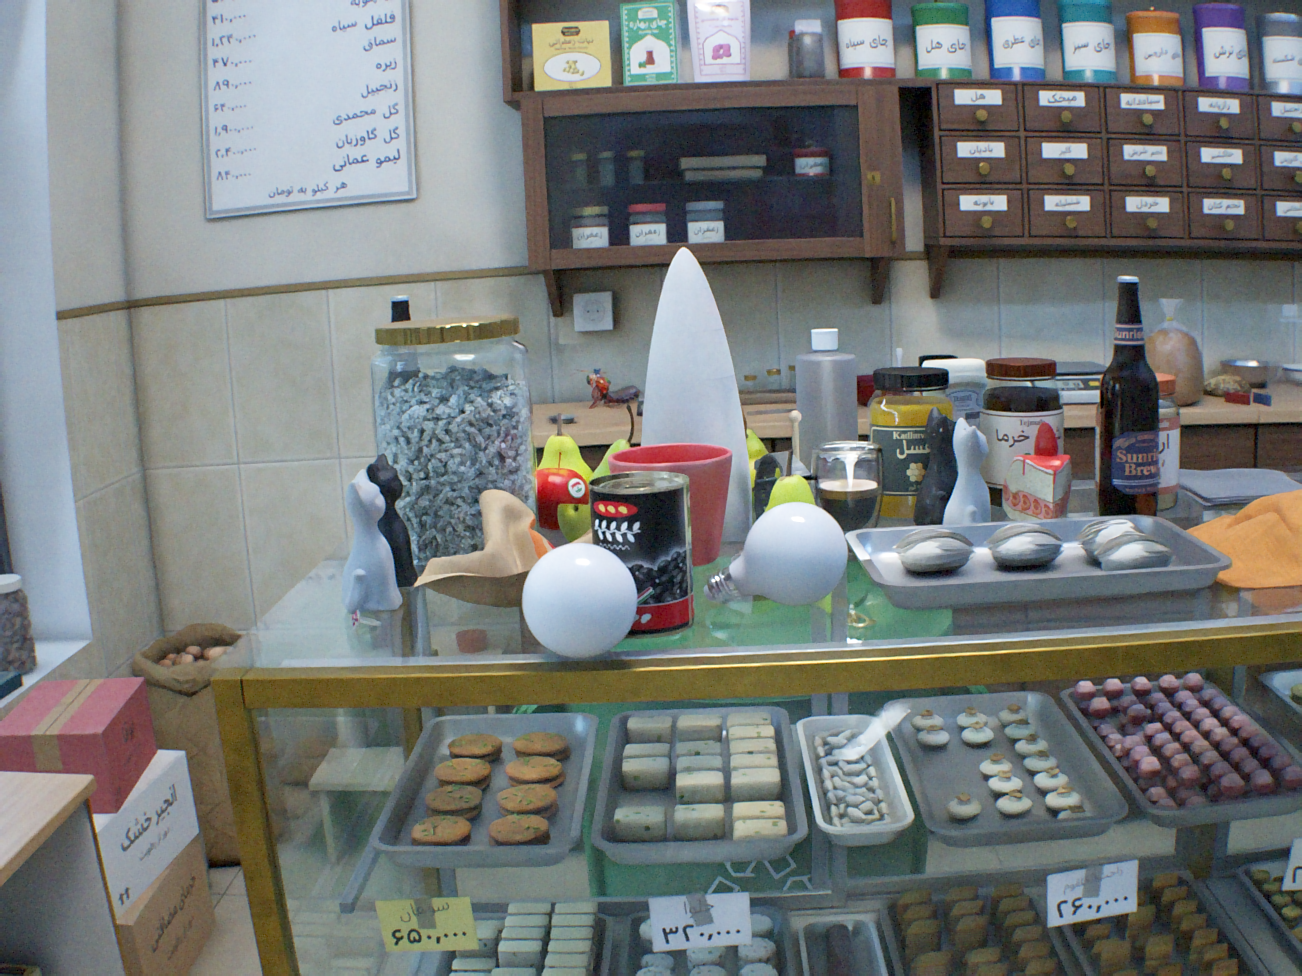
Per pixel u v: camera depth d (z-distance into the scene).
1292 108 2.603
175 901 2.270
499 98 2.846
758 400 2.787
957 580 1.086
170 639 2.883
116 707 2.185
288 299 2.950
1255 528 1.075
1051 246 2.879
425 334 1.156
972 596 1.002
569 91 2.643
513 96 2.648
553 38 2.673
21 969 1.865
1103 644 0.928
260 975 2.289
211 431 3.017
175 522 3.065
